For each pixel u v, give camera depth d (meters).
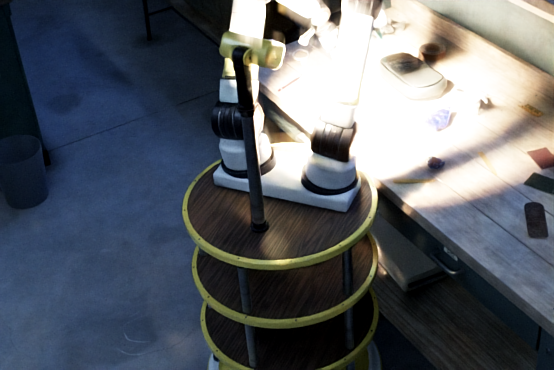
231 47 2.298
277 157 2.793
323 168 2.586
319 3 2.951
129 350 3.494
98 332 3.587
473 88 3.037
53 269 3.916
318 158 2.592
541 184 2.707
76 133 4.779
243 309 2.647
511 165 2.801
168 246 3.972
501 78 3.214
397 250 3.366
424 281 3.262
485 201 2.671
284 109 3.235
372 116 3.090
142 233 4.060
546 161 2.796
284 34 4.750
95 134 4.762
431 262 3.293
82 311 3.691
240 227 2.613
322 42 3.069
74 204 4.279
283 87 3.279
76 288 3.806
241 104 2.348
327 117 2.528
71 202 4.294
